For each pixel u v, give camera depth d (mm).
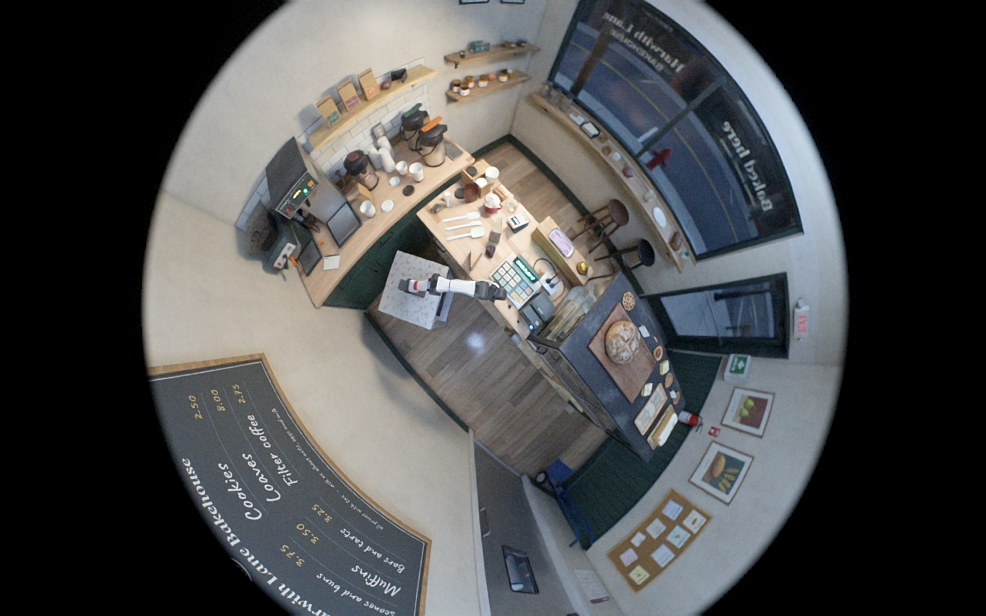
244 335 395
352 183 1164
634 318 861
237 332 357
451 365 2089
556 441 2189
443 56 727
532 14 536
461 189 1260
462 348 2115
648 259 1673
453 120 1430
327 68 320
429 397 1883
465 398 2086
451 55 729
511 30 683
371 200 1138
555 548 949
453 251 1241
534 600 378
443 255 2026
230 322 329
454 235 1247
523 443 2136
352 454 629
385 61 531
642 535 799
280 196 469
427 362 2057
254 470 158
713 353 1577
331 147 796
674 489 954
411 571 302
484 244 1269
